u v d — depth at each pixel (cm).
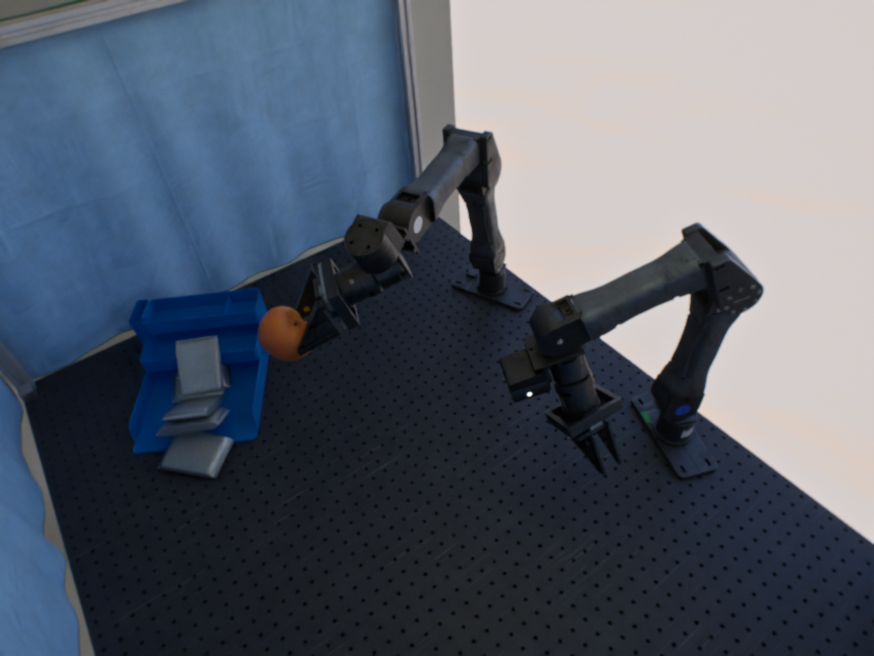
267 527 104.6
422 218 94.8
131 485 112.3
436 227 163.1
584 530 101.2
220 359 123.1
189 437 115.8
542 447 112.4
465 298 142.5
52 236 120.3
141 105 115.5
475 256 132.9
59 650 86.3
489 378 124.9
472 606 93.2
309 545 101.8
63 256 123.7
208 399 119.9
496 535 101.0
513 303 138.8
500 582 95.5
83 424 123.2
